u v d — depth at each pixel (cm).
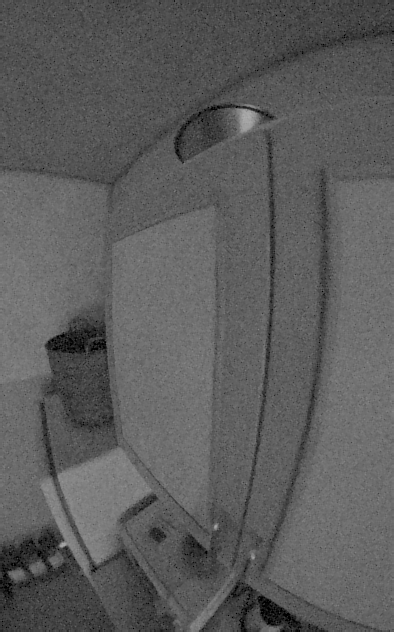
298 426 18.2
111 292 51.1
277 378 20.0
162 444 38.2
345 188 13.4
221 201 23.2
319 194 15.3
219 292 24.6
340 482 14.3
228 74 46.9
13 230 81.5
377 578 8.2
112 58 37.5
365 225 12.6
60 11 17.7
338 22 19.4
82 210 114.3
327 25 21.7
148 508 69.0
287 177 17.4
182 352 30.9
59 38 24.7
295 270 17.9
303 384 17.9
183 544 50.2
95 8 21.0
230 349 24.4
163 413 36.6
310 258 16.7
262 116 27.0
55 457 53.0
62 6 16.7
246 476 23.3
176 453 34.7
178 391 32.5
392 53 15.5
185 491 33.9
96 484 57.0
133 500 69.8
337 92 30.0
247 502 24.3
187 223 28.2
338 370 15.2
